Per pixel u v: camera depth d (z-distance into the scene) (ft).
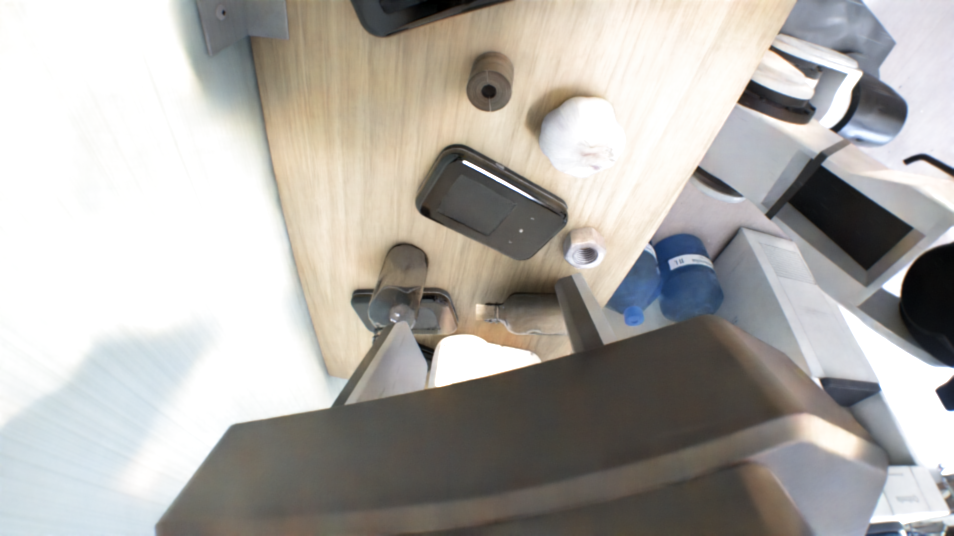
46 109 0.338
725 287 4.346
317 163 0.910
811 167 1.191
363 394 0.286
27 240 0.345
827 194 1.298
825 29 2.186
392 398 0.199
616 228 0.991
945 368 1.065
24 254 0.344
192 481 0.175
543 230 0.950
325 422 0.195
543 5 0.619
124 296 0.509
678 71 0.677
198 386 0.743
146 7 0.433
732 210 4.127
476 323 1.363
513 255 1.023
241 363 0.935
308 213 1.037
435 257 1.128
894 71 2.729
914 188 0.936
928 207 0.919
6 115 0.298
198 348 0.731
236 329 0.889
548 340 1.412
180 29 0.506
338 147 0.873
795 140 1.226
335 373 1.812
